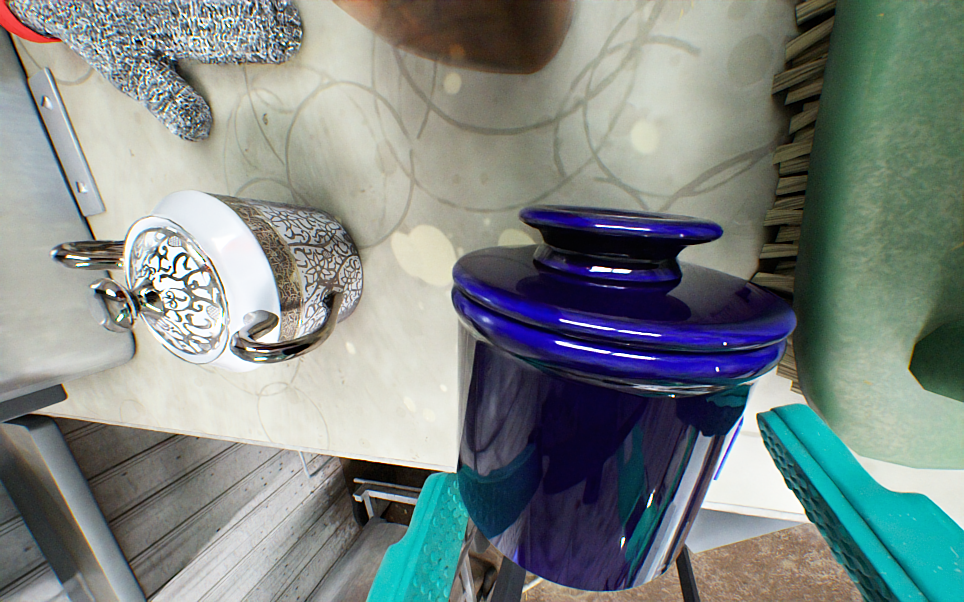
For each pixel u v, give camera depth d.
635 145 0.132
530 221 0.087
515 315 0.070
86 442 0.757
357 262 0.188
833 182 0.084
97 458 0.771
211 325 0.132
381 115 0.164
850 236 0.084
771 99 0.115
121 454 0.809
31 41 0.216
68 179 0.261
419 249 0.176
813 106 0.101
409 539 0.104
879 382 0.089
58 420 0.720
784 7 0.108
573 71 0.132
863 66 0.077
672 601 1.237
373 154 0.171
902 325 0.084
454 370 0.191
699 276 0.096
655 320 0.062
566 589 1.396
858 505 0.061
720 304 0.073
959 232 0.076
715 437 0.076
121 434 0.811
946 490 0.129
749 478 0.152
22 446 0.613
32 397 0.277
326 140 0.178
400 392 0.210
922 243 0.079
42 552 0.672
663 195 0.133
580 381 0.069
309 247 0.157
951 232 0.077
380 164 0.171
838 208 0.085
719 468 0.092
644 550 0.087
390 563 0.100
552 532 0.087
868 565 0.056
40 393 0.281
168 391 0.305
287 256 0.144
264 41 0.160
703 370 0.063
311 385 0.236
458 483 0.119
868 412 0.092
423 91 0.154
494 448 0.089
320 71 0.168
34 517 0.664
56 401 0.289
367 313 0.201
